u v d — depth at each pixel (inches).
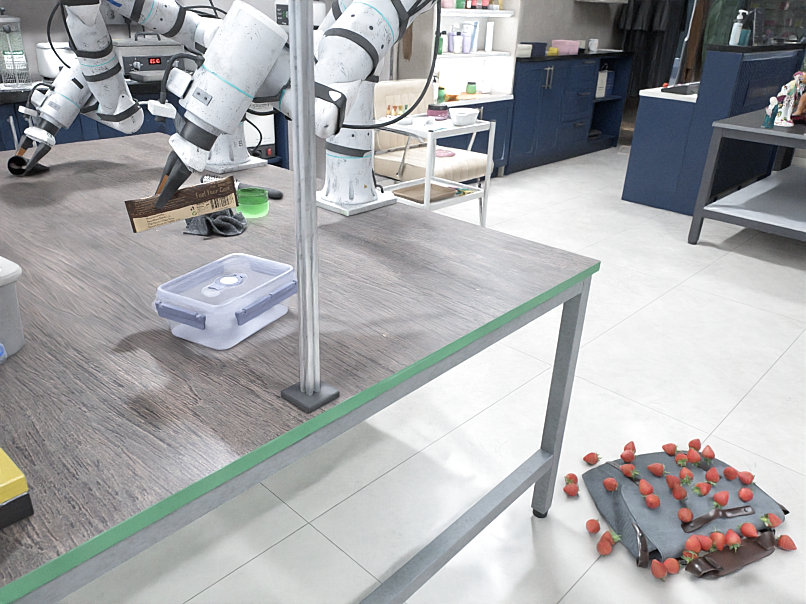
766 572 63.86
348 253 57.04
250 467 32.23
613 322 113.30
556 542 66.37
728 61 156.80
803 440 83.96
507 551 65.02
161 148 91.69
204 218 58.97
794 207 150.76
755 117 150.09
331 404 35.85
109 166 81.39
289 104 43.90
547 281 53.01
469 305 48.24
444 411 86.76
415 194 115.51
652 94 171.38
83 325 43.07
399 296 49.21
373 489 72.47
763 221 140.57
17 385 36.36
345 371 39.07
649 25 240.41
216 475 30.66
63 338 41.39
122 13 72.51
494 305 48.41
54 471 30.06
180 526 30.49
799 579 63.23
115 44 108.86
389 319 45.62
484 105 184.54
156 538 29.62
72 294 47.32
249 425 33.83
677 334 110.06
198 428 33.43
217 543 64.51
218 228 60.74
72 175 76.87
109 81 74.41
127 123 78.35
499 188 192.25
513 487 60.75
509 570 62.86
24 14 108.38
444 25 179.39
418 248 58.87
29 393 35.69
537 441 81.59
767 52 168.82
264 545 64.51
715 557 63.57
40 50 104.39
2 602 24.41
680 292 126.52
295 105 29.47
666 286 128.99
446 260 56.42
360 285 50.81
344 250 57.68
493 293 50.40
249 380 37.75
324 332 43.49
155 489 29.24
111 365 38.66
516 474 62.44
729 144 172.39
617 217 170.23
